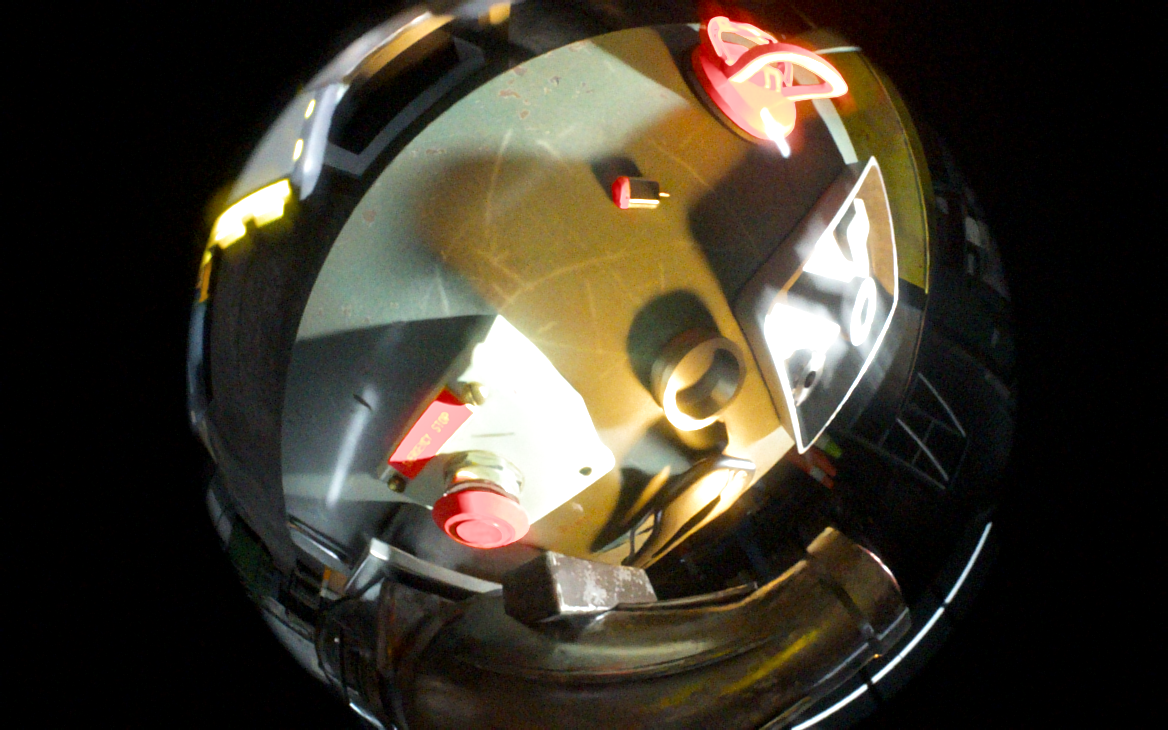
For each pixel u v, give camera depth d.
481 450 0.096
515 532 0.084
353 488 0.163
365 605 0.092
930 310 0.387
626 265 0.154
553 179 0.117
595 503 0.255
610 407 0.201
